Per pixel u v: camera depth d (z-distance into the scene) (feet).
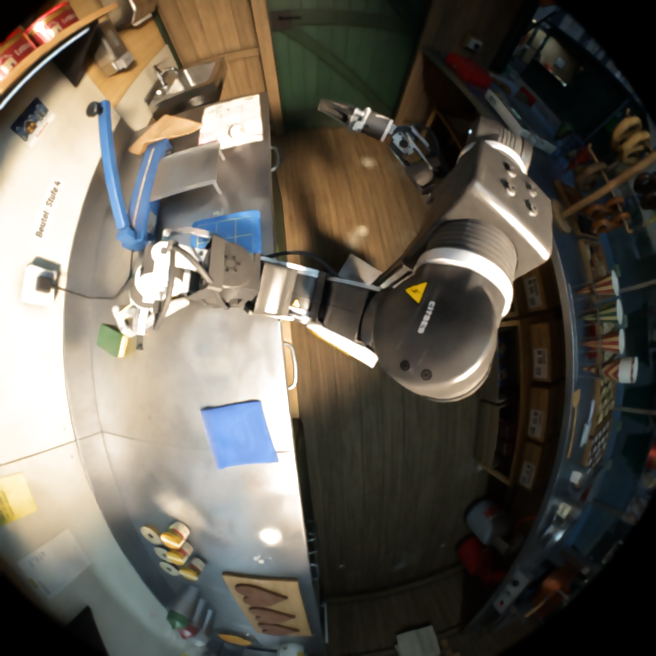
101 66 0.915
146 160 1.596
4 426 0.494
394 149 1.239
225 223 1.642
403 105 3.998
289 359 4.092
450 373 0.411
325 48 2.698
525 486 2.131
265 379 1.481
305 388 4.284
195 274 0.971
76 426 1.184
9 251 0.704
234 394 1.475
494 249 0.457
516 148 0.517
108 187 1.156
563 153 1.520
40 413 0.863
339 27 2.146
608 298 1.253
